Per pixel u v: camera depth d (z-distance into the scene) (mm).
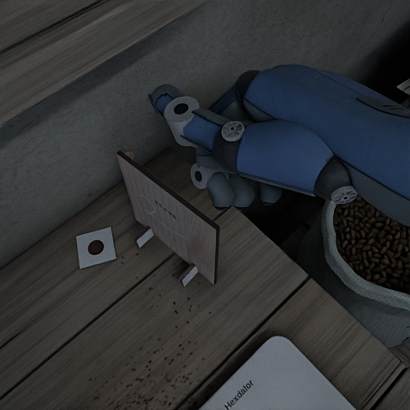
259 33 622
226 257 546
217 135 289
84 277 543
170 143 650
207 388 467
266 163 267
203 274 521
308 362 458
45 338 505
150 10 182
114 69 469
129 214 588
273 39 660
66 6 173
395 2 906
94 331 506
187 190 603
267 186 391
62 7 173
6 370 489
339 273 615
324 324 496
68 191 553
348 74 995
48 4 174
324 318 499
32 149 462
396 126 233
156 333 500
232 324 501
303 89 267
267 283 525
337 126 245
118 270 545
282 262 538
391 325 685
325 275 702
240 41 602
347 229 734
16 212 510
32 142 456
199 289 526
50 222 570
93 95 473
